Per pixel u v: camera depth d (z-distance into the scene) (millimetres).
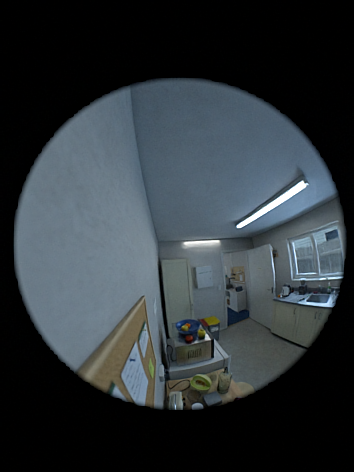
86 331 89
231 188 780
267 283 1818
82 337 76
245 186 738
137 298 399
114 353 116
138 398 79
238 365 857
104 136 126
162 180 672
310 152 216
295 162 358
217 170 597
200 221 1462
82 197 118
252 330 1662
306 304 740
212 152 459
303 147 219
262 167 507
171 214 1197
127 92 104
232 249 2572
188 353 616
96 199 160
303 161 313
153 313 739
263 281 1951
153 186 721
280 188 681
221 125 291
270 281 1735
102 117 89
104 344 107
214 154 472
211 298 2237
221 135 346
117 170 234
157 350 564
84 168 106
